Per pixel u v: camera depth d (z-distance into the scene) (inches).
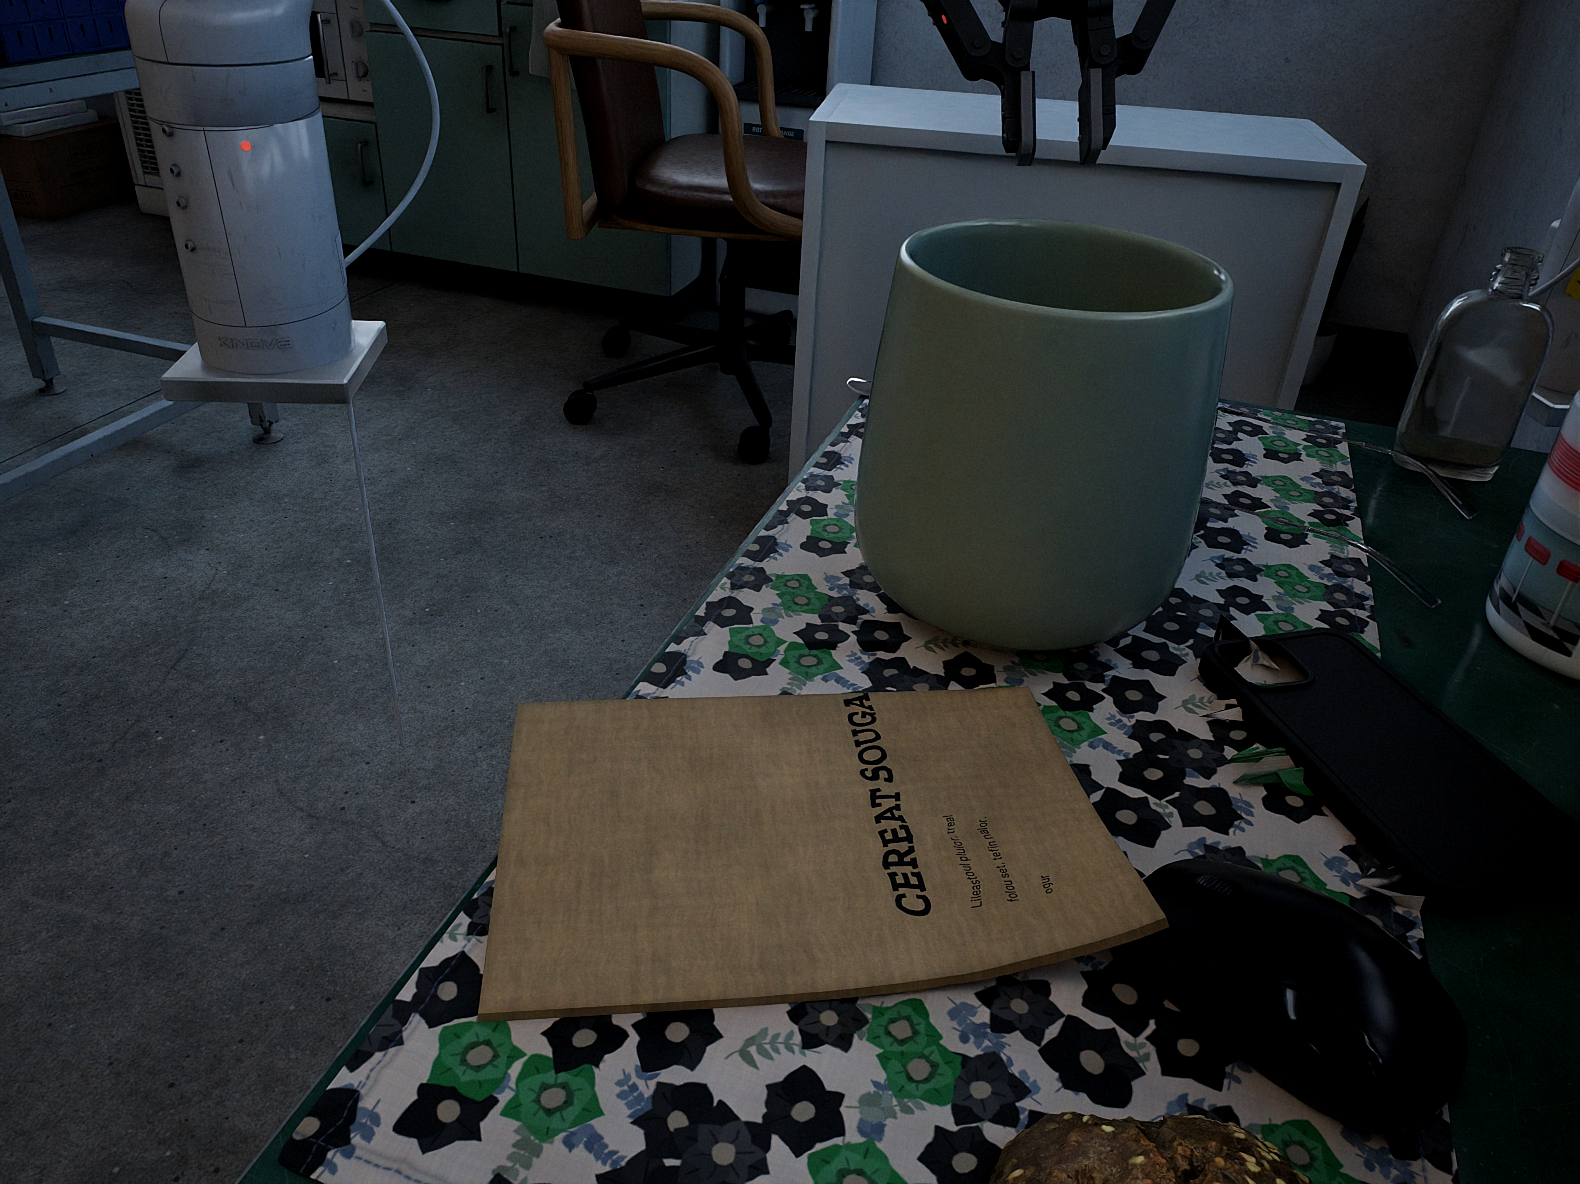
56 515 83.75
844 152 66.63
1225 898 14.08
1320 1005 12.74
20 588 75.62
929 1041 13.60
